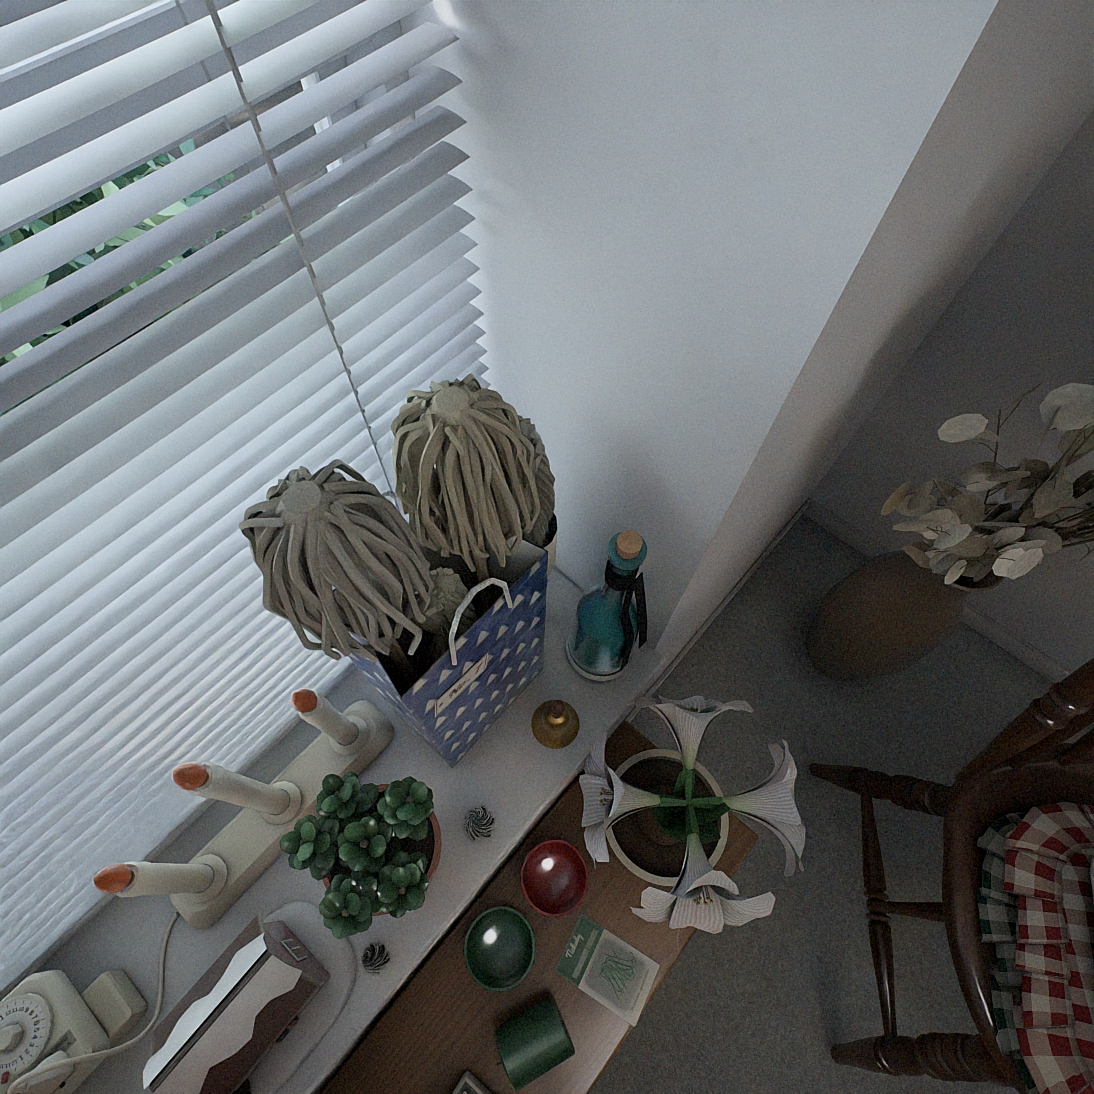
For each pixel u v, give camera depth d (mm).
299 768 718
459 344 551
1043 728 752
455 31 377
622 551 529
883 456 1324
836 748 1352
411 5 339
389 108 373
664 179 347
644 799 665
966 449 1190
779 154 298
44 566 388
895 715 1384
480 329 559
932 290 678
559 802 922
